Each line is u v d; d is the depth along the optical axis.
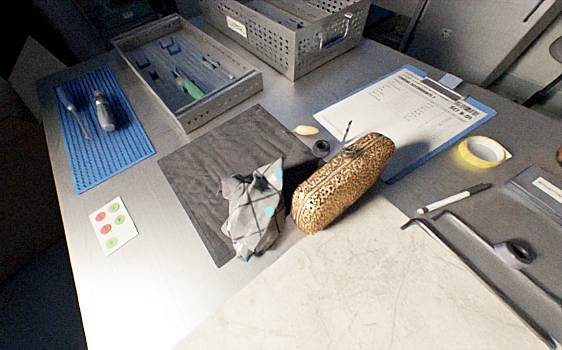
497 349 0.252
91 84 0.608
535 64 1.534
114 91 0.587
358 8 0.516
